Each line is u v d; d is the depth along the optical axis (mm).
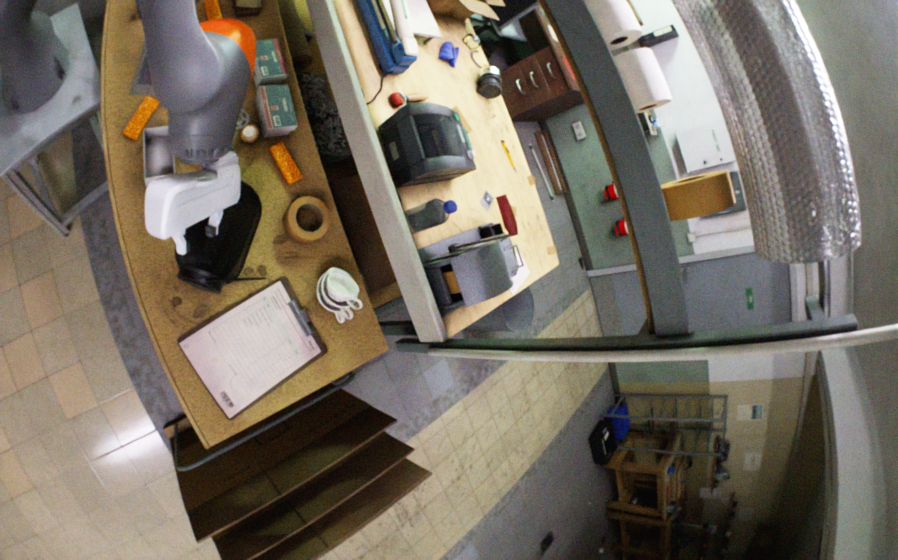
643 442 3666
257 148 832
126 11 533
